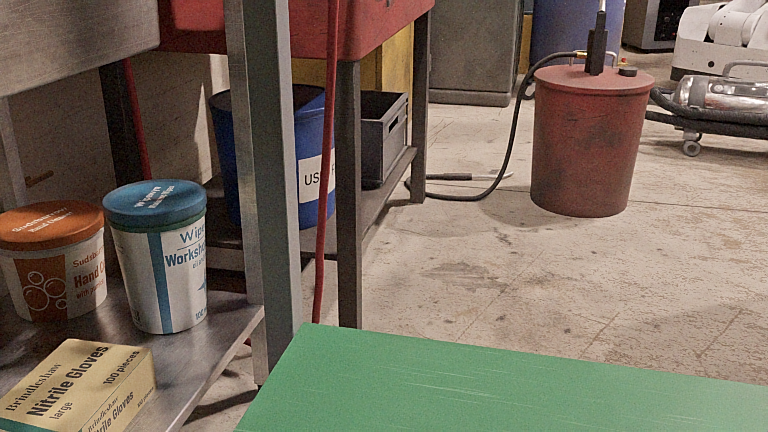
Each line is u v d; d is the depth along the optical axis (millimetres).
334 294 1596
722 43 3198
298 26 1198
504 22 2974
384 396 890
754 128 2360
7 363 1029
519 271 1700
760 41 3069
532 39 3246
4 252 1074
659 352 1390
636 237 1880
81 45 719
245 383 1295
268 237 960
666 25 4234
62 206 1188
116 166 1407
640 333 1452
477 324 1481
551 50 3139
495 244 1838
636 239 1868
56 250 1079
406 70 2577
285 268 973
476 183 2251
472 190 2195
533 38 3232
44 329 1112
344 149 1276
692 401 884
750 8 3329
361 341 1004
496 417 854
